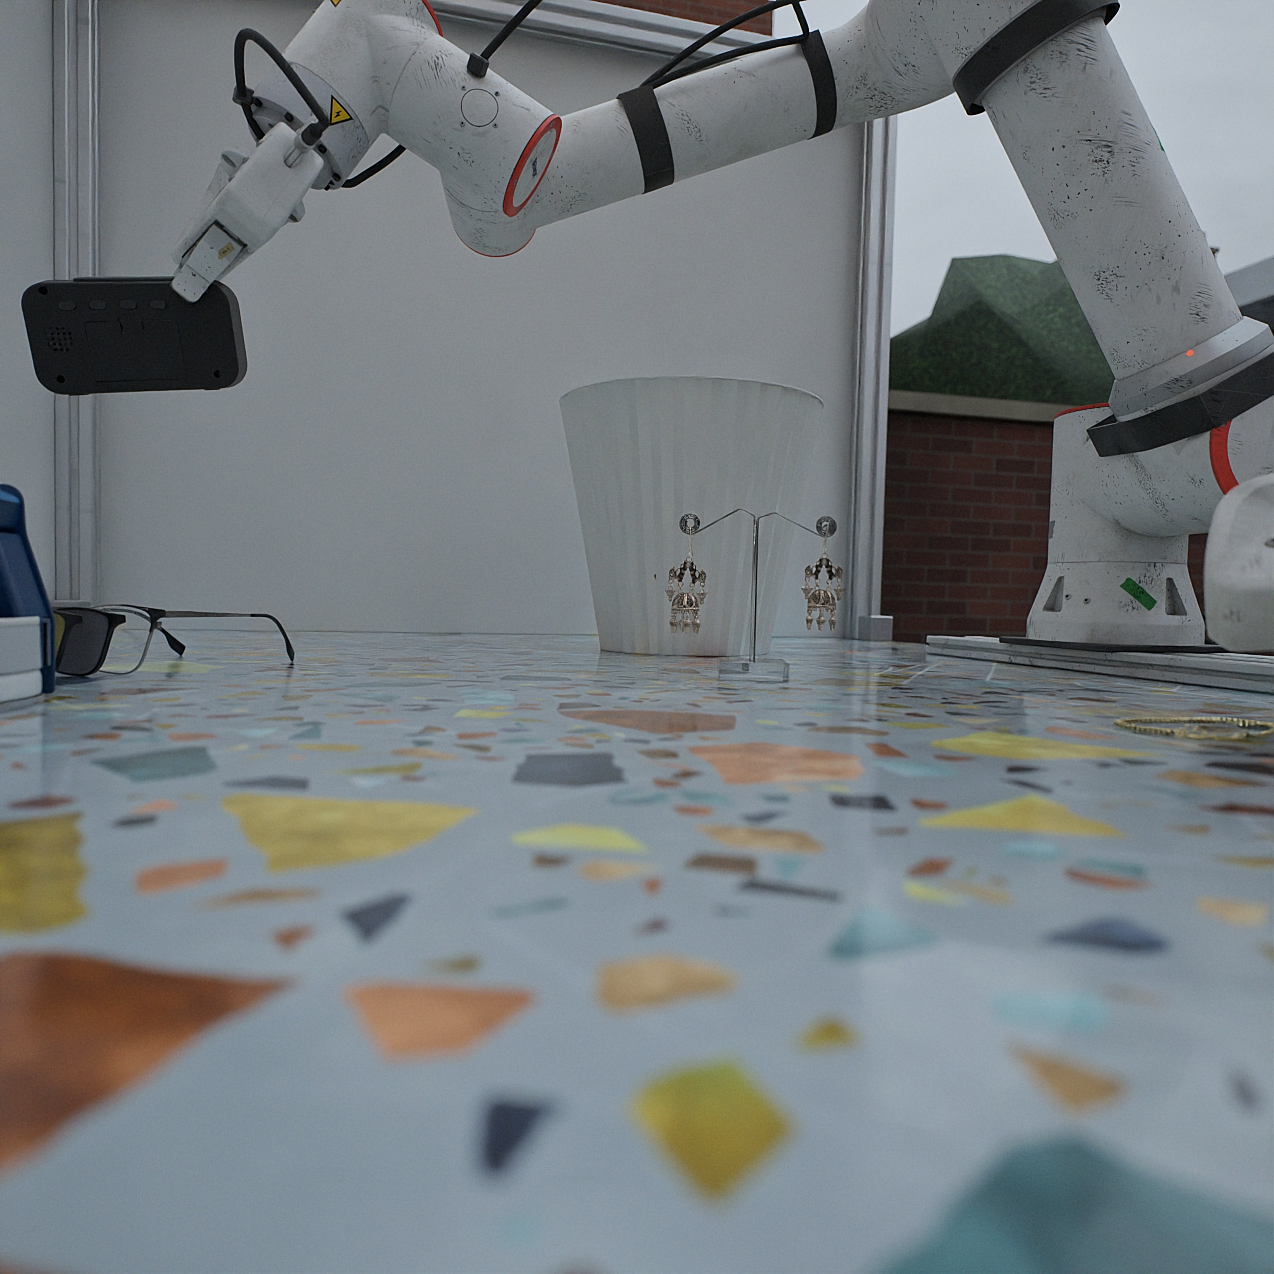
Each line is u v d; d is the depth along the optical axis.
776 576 0.957
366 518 1.247
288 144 0.584
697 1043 0.124
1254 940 0.167
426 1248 0.084
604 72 1.302
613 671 0.715
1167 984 0.147
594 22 1.255
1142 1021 0.133
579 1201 0.091
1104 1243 0.087
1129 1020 0.133
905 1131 0.104
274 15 1.186
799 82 0.786
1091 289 0.706
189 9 1.160
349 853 0.208
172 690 0.517
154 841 0.214
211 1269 0.081
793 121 0.802
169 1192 0.091
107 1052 0.117
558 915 0.171
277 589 1.222
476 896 0.181
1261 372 0.664
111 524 1.166
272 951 0.151
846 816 0.255
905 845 0.226
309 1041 0.122
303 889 0.182
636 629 0.929
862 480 1.397
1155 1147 0.102
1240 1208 0.092
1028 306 5.302
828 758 0.347
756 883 0.193
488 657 0.833
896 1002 0.138
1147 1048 0.125
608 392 0.893
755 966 0.150
